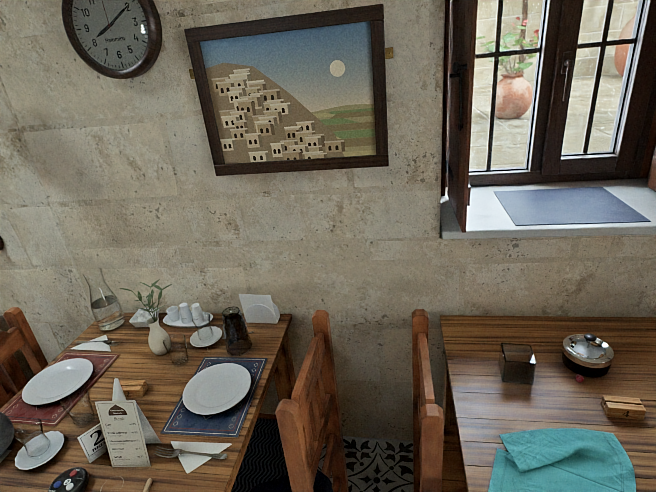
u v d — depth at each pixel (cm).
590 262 130.2
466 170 118.3
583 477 88.1
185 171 138.0
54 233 158.1
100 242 156.5
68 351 147.3
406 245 137.3
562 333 129.9
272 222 141.2
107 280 164.2
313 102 120.1
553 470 90.1
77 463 104.3
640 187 147.7
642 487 85.3
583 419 101.2
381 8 106.2
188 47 117.8
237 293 157.0
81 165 143.2
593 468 89.7
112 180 143.9
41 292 172.7
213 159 131.7
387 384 165.6
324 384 133.9
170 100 128.2
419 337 118.2
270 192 136.7
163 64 123.7
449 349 128.4
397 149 123.9
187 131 131.7
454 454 129.4
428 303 145.9
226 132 128.1
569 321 134.7
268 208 139.1
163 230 149.7
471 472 91.8
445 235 131.4
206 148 133.2
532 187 158.7
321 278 148.3
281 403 93.0
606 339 125.5
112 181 144.0
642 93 141.5
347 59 113.7
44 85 132.4
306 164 127.6
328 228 139.0
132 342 148.3
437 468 92.5
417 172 126.1
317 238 141.3
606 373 112.8
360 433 180.3
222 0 113.6
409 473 172.4
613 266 129.4
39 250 162.8
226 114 125.7
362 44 111.5
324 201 134.9
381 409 171.9
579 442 95.1
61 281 168.2
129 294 165.7
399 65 113.9
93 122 135.5
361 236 138.4
